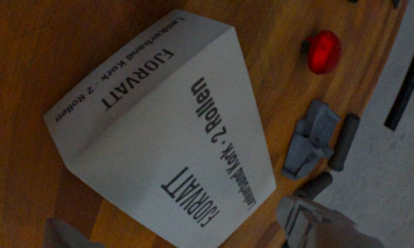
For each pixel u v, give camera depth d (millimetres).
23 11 119
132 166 150
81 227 221
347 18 345
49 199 187
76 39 149
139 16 168
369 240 86
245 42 241
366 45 439
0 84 129
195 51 143
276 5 242
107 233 246
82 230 223
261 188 272
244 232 464
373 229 780
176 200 191
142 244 291
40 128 159
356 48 412
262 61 269
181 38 155
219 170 207
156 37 164
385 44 519
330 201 919
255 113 201
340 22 337
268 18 244
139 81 143
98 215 228
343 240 83
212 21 156
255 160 235
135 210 169
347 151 542
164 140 156
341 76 418
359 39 405
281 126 358
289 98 338
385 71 819
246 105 189
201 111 164
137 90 139
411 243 658
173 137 160
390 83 802
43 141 164
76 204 206
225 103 174
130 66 154
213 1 197
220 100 170
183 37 155
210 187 211
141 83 141
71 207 204
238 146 207
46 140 166
